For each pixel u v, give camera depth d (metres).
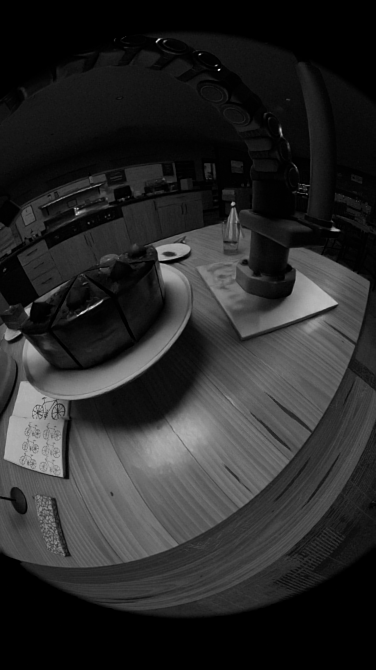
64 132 1.438
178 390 0.269
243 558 0.145
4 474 0.125
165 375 0.291
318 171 0.160
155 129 2.867
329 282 0.434
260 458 0.177
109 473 0.177
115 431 0.225
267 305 0.369
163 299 0.246
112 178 2.293
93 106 0.995
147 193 2.737
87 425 0.231
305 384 0.239
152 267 0.198
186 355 0.316
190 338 0.344
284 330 0.327
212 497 0.149
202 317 0.383
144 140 3.678
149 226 2.609
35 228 1.981
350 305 0.351
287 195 0.241
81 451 0.198
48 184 3.027
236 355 0.303
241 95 0.092
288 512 0.229
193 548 0.196
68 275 2.239
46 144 1.513
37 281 1.950
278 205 0.260
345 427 0.353
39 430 0.204
